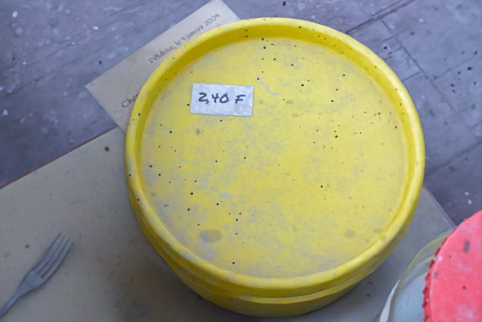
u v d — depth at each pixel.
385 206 0.575
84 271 0.650
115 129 0.702
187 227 0.569
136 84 0.720
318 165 0.588
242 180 0.583
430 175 1.145
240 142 0.595
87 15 1.255
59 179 0.683
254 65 0.622
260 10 1.257
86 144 0.696
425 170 1.147
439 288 0.437
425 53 1.226
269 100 0.610
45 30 1.244
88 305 0.639
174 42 0.738
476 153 1.158
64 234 0.663
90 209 0.672
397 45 1.231
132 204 0.584
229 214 0.573
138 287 0.645
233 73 0.619
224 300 0.605
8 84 1.204
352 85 0.615
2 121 1.177
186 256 0.542
